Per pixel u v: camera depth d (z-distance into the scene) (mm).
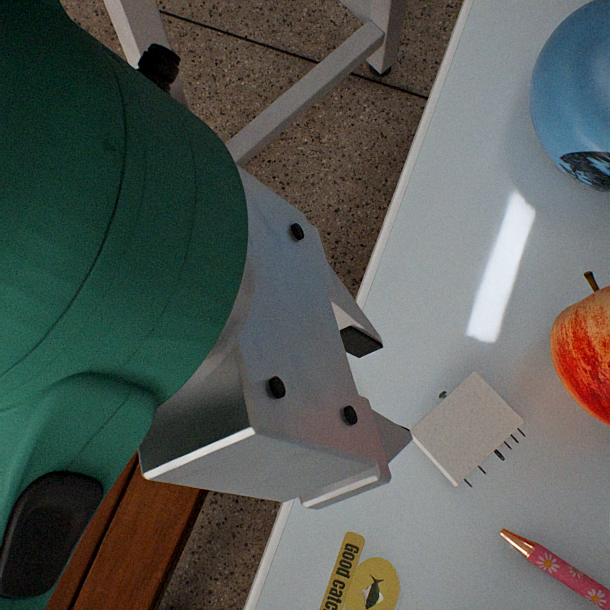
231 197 207
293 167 1341
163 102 197
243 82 1376
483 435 475
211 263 198
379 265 517
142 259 179
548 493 485
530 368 501
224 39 1394
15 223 156
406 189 528
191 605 1189
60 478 194
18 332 166
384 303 511
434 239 520
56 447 190
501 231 521
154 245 181
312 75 1227
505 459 489
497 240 520
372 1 1206
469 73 546
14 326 164
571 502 483
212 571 1199
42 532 200
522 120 538
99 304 175
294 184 1334
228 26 1399
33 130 157
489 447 473
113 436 200
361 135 1353
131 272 178
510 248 519
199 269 194
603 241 519
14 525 191
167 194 184
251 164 1342
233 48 1390
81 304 171
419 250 519
